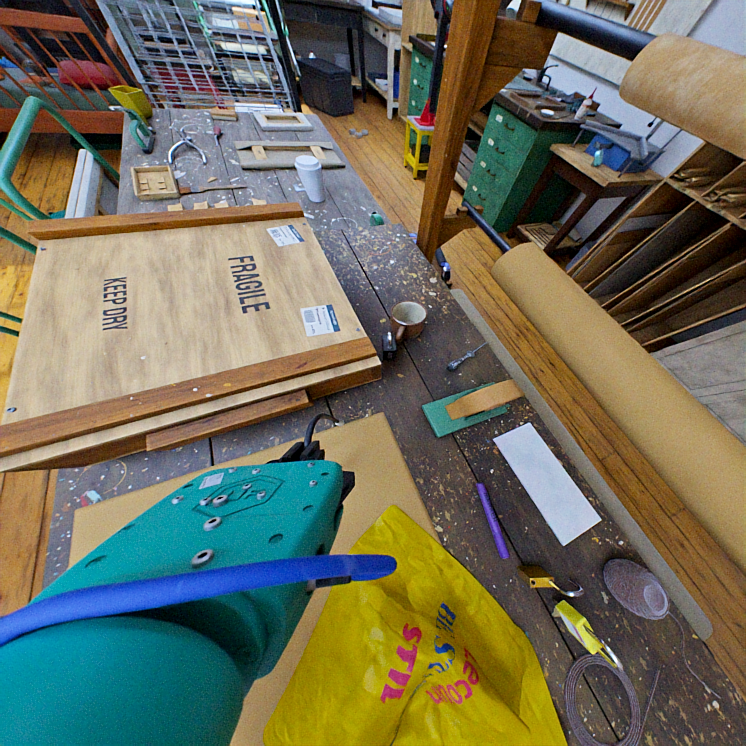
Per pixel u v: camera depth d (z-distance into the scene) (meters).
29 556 0.895
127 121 1.032
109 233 0.462
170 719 0.053
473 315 0.916
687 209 1.230
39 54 2.417
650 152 1.486
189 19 2.559
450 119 0.461
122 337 0.368
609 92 1.716
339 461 0.426
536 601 0.368
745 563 0.366
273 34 1.785
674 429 0.400
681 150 1.520
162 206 0.801
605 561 0.405
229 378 0.341
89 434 0.301
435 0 1.718
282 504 0.122
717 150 1.166
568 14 0.354
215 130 1.053
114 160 2.128
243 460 0.408
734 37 1.228
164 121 1.073
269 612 0.082
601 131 1.545
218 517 0.108
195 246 0.478
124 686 0.053
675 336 1.896
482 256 2.148
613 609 0.375
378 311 0.605
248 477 0.149
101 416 0.297
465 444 0.471
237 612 0.076
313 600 0.336
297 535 0.104
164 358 0.361
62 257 0.425
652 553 0.602
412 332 0.530
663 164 1.612
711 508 0.380
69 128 0.842
